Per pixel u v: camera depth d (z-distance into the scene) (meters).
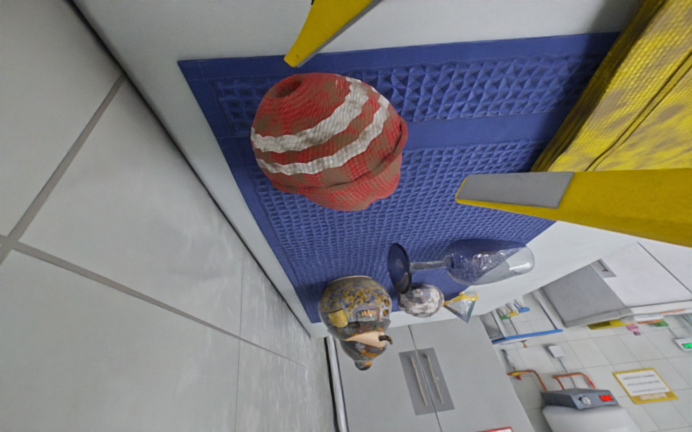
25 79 0.087
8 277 0.074
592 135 0.178
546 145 0.211
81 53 0.111
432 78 0.149
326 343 2.195
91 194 0.104
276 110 0.115
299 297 0.473
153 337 0.127
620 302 1.825
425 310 0.462
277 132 0.117
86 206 0.101
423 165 0.212
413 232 0.312
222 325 0.207
